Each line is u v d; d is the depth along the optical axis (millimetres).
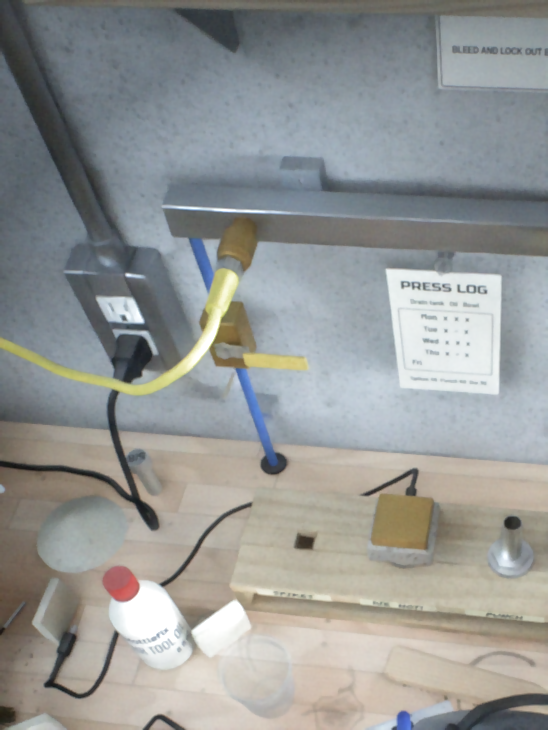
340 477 918
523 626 809
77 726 794
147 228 711
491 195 640
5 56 572
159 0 400
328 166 637
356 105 593
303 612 830
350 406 876
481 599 780
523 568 787
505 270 699
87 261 723
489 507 828
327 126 609
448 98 579
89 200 670
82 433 965
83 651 832
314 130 613
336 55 564
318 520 831
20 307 814
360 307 756
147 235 718
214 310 594
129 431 966
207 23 513
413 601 783
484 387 795
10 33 560
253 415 853
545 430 867
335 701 794
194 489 920
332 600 799
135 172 665
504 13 385
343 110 597
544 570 792
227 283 605
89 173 671
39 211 711
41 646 837
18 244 746
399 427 895
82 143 649
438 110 588
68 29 574
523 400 832
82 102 619
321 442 936
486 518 822
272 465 924
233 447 945
